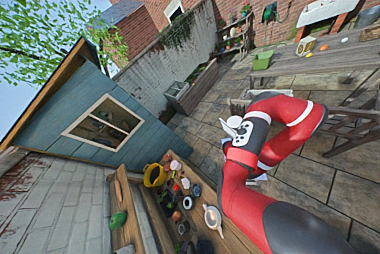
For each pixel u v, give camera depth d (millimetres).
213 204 735
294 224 116
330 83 1539
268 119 303
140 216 811
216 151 1857
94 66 734
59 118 702
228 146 652
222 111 2368
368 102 856
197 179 903
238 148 265
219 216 643
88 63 709
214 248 607
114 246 506
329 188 1001
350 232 829
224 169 260
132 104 998
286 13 2357
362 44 980
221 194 221
